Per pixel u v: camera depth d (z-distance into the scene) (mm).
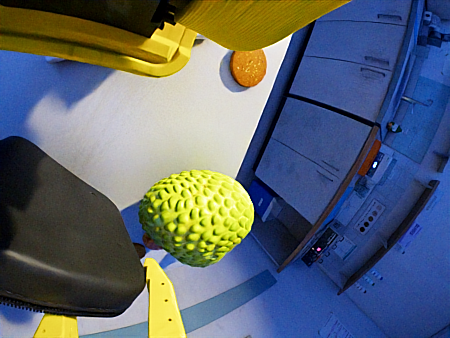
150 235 116
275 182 1391
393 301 838
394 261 927
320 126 1060
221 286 1071
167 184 127
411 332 598
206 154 192
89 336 463
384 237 1040
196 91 145
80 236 55
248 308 960
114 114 116
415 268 762
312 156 1118
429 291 607
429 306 562
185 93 141
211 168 208
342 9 773
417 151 843
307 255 1301
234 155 217
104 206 100
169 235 108
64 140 101
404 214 921
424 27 480
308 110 1133
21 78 58
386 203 1056
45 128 87
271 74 177
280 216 2021
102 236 70
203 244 114
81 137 109
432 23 428
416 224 758
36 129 82
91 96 99
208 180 141
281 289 1175
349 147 896
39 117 80
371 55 702
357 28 729
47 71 69
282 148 1337
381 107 711
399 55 558
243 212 135
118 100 113
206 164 200
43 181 56
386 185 1065
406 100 819
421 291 664
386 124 849
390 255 968
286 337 797
